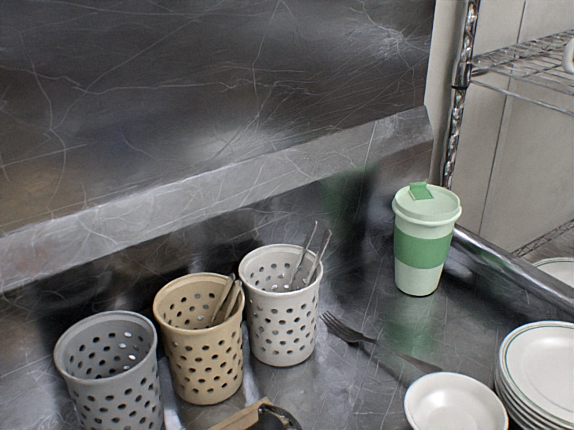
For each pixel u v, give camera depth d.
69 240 0.665
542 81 1.143
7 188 0.614
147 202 0.712
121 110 0.652
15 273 0.635
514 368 0.719
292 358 0.791
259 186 0.793
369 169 0.900
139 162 0.693
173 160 0.720
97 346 0.704
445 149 1.011
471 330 0.857
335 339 0.844
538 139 1.232
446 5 0.890
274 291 0.846
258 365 0.802
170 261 0.747
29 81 0.581
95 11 0.590
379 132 0.903
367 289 0.942
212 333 0.677
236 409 0.738
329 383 0.773
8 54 0.559
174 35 0.650
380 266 0.994
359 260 0.987
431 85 0.951
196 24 0.660
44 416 0.731
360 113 0.879
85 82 0.614
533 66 1.102
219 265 0.800
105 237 0.686
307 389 0.765
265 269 0.821
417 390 0.723
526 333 0.771
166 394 0.760
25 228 0.645
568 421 0.649
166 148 0.707
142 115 0.669
